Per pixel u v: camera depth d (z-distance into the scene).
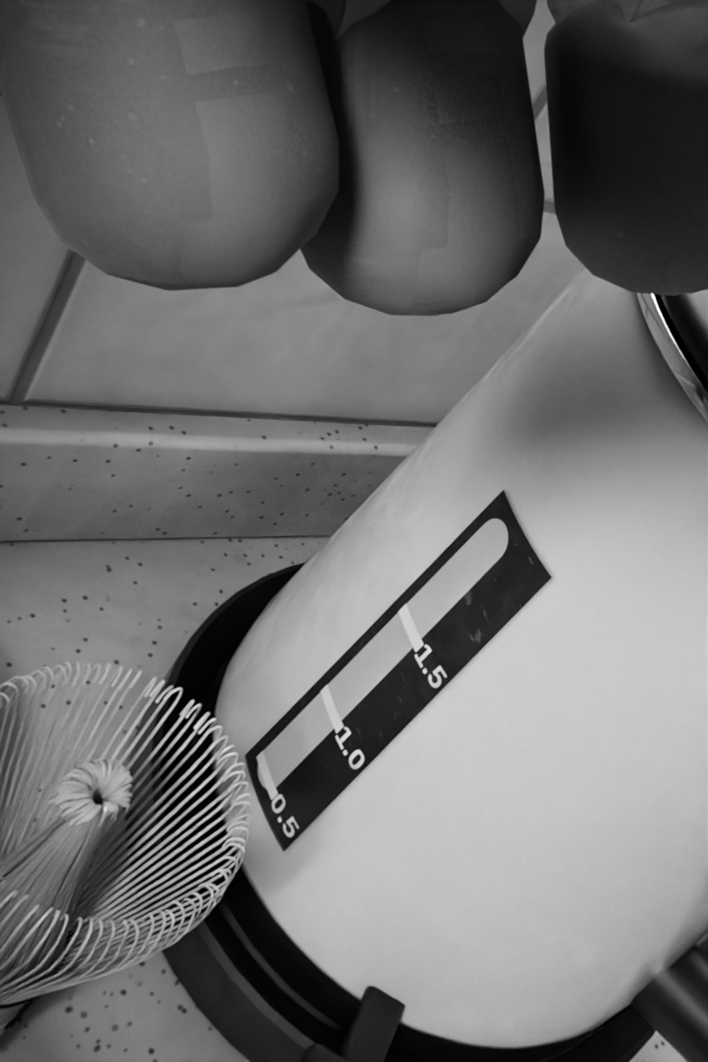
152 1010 0.331
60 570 0.397
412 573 0.294
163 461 0.391
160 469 0.393
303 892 0.320
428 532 0.293
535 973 0.317
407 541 0.299
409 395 0.436
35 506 0.382
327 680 0.310
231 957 0.327
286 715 0.320
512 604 0.272
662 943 0.324
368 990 0.323
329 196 0.095
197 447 0.392
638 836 0.287
